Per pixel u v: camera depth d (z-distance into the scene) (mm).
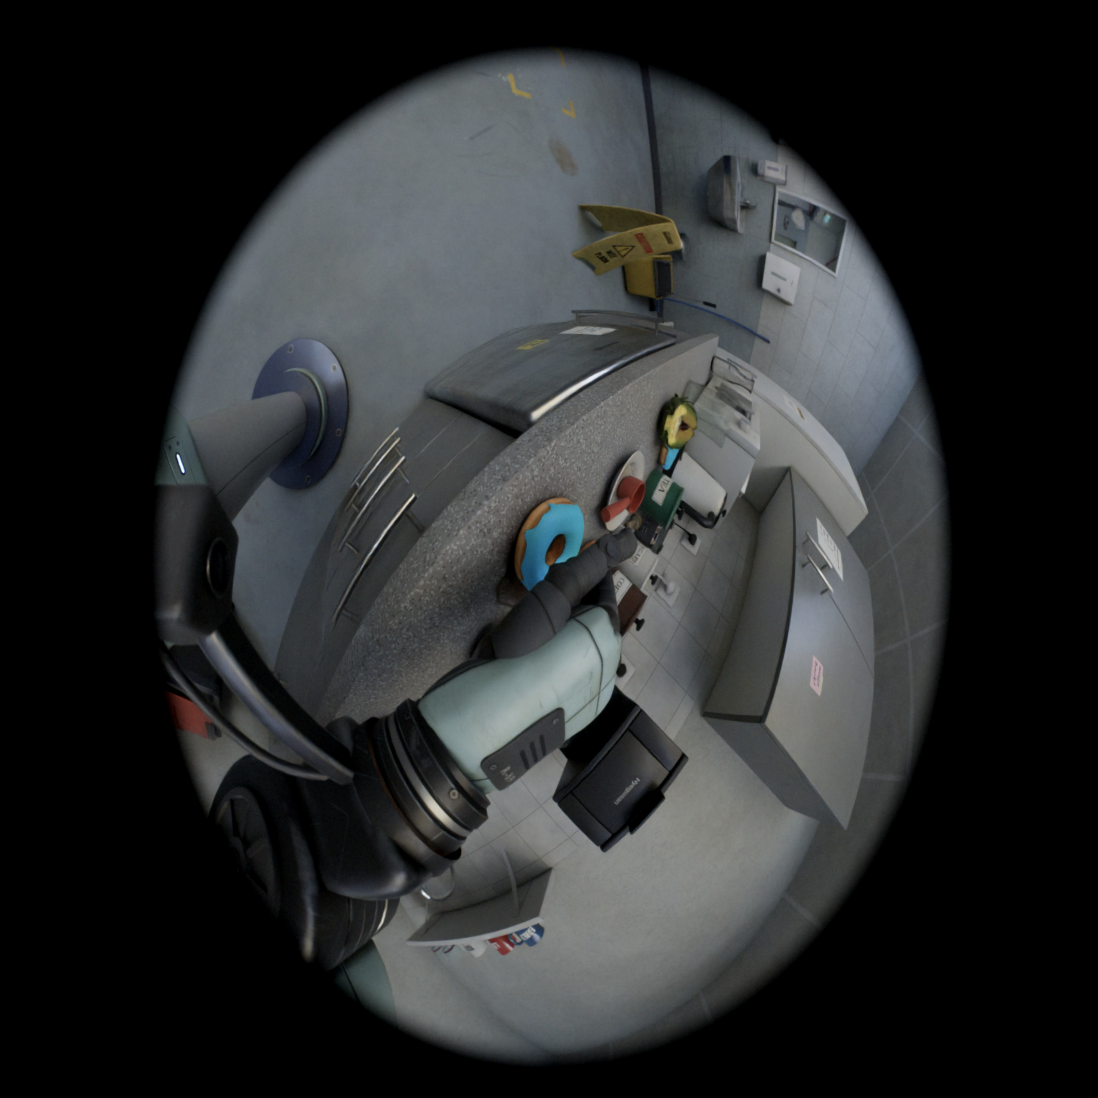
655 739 213
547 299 717
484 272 457
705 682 510
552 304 752
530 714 65
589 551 108
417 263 265
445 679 66
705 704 478
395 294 292
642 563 499
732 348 896
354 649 122
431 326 481
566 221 406
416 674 175
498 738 57
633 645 630
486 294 536
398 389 533
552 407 223
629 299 997
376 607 136
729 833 200
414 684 179
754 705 248
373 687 130
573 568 101
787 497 408
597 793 200
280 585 308
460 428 325
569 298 777
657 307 1096
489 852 360
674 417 294
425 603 149
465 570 169
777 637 272
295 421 161
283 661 213
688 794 355
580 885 270
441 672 209
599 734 293
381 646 125
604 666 83
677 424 305
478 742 54
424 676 187
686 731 462
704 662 534
